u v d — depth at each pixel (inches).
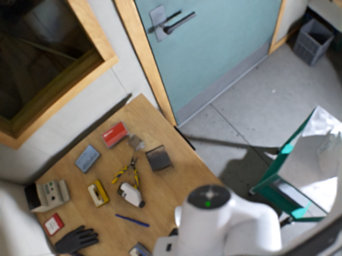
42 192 36.68
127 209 37.14
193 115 73.16
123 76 39.58
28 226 34.23
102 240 35.89
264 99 71.81
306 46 68.43
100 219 37.10
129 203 37.43
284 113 69.47
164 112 58.51
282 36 73.47
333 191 33.58
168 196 37.03
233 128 70.22
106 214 37.27
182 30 40.10
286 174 35.91
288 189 50.53
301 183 35.03
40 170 42.23
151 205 36.90
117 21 29.80
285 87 72.16
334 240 9.79
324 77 71.42
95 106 40.46
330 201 33.15
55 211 38.43
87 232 35.96
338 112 66.83
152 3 31.07
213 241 14.56
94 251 35.39
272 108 70.53
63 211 38.27
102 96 39.78
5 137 29.57
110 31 30.39
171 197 36.92
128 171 39.17
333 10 58.36
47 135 36.96
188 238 14.91
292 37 78.15
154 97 51.30
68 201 38.76
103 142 41.44
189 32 41.77
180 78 52.35
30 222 35.64
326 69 72.27
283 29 69.37
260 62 76.23
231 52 58.53
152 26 34.83
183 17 34.96
